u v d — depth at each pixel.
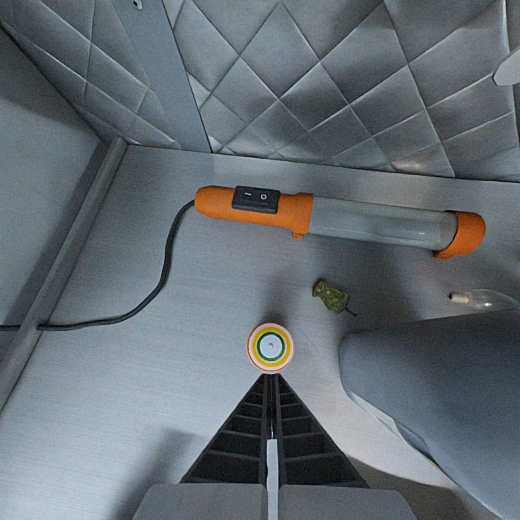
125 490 0.214
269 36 0.197
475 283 0.256
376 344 0.154
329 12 0.179
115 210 0.310
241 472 0.069
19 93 0.251
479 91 0.211
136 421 0.230
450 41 0.184
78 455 0.224
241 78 0.232
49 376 0.248
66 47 0.240
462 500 0.201
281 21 0.188
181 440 0.223
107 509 0.211
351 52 0.198
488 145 0.256
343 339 0.234
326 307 0.256
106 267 0.284
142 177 0.325
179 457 0.219
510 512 0.077
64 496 0.216
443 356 0.094
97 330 0.260
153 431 0.227
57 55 0.249
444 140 0.257
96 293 0.274
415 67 0.201
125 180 0.325
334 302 0.250
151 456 0.220
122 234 0.298
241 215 0.261
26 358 0.254
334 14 0.179
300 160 0.320
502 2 0.165
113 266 0.284
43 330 0.260
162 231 0.296
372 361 0.154
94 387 0.242
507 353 0.081
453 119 0.235
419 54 0.193
